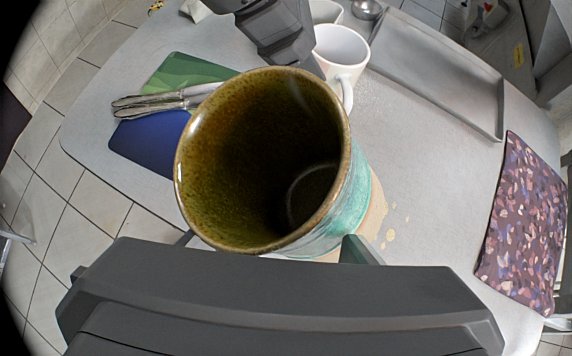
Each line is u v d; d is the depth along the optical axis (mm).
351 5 486
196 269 60
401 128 443
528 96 665
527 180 478
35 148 898
